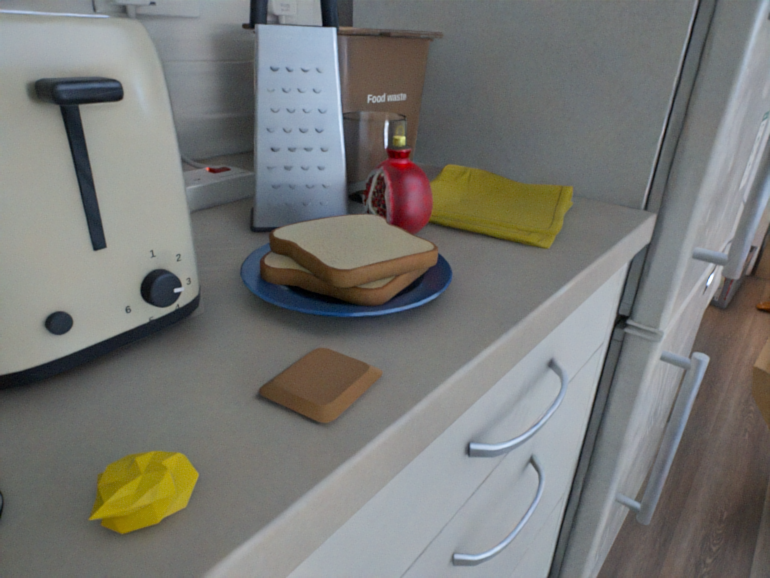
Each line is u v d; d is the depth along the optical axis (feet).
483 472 1.608
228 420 0.920
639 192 2.359
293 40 1.566
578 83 2.376
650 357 2.566
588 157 2.450
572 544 3.231
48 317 0.935
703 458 5.154
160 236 1.077
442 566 1.573
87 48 0.888
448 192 2.172
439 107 2.858
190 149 2.647
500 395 1.514
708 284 3.593
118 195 0.982
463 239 1.791
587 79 2.347
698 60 2.094
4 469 0.800
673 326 2.712
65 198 0.908
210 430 0.895
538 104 2.518
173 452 0.790
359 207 2.070
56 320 0.936
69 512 0.735
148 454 0.774
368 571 1.172
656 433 4.089
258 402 0.968
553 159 2.556
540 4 2.371
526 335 1.327
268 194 1.724
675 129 2.217
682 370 4.229
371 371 1.032
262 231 1.760
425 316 1.290
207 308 1.281
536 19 2.402
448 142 2.891
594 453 2.937
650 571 4.022
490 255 1.670
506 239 1.804
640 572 4.011
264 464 0.831
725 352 6.972
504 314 1.316
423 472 1.246
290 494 0.779
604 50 2.268
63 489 0.770
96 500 0.716
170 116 1.062
